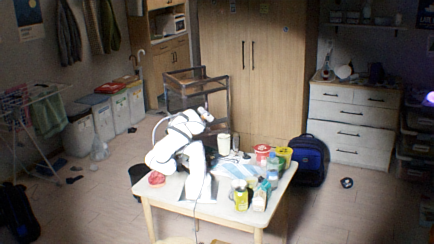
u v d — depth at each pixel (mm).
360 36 3290
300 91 3141
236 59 3278
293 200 2966
